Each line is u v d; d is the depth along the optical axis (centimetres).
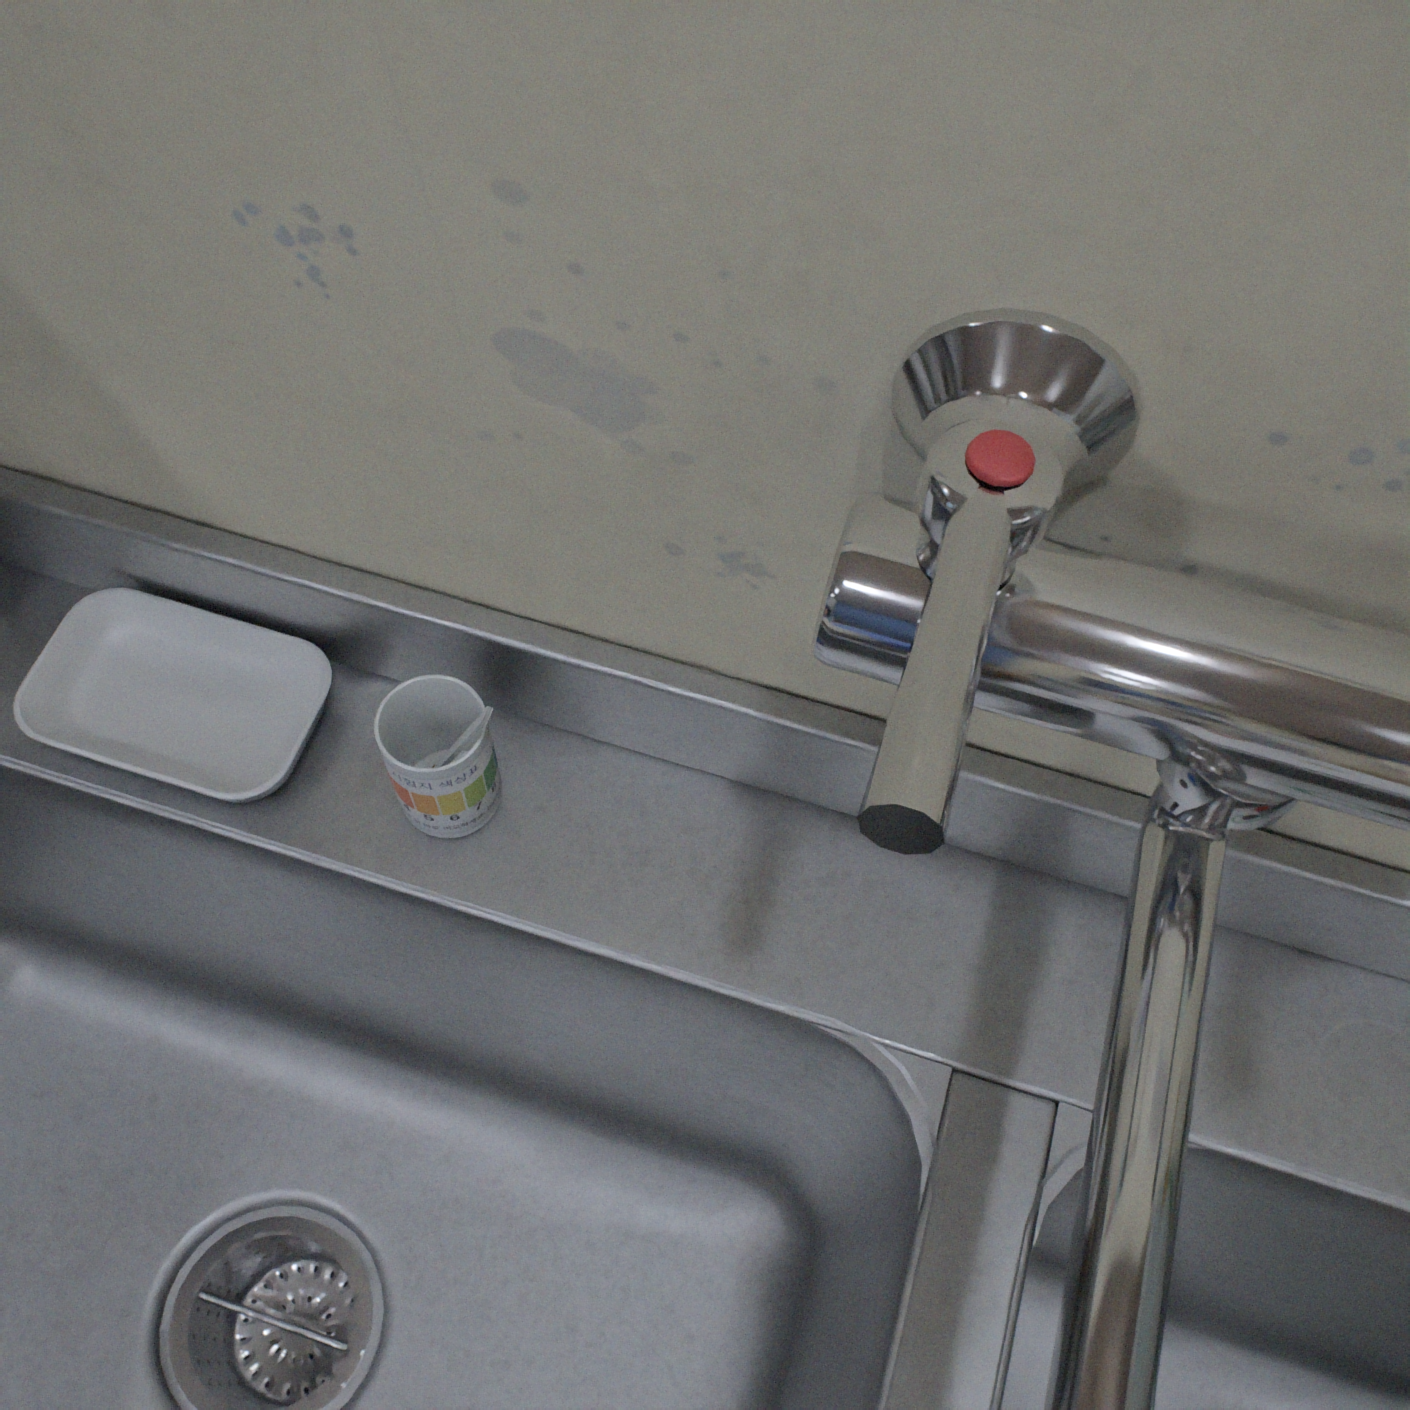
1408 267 27.3
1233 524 35.1
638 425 39.1
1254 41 24.4
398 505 46.9
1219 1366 68.5
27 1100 73.4
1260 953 51.3
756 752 51.1
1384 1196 47.2
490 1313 69.2
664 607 47.3
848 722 48.7
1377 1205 47.4
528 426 40.8
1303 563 35.5
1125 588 28.7
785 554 42.3
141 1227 70.6
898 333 33.0
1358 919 47.9
